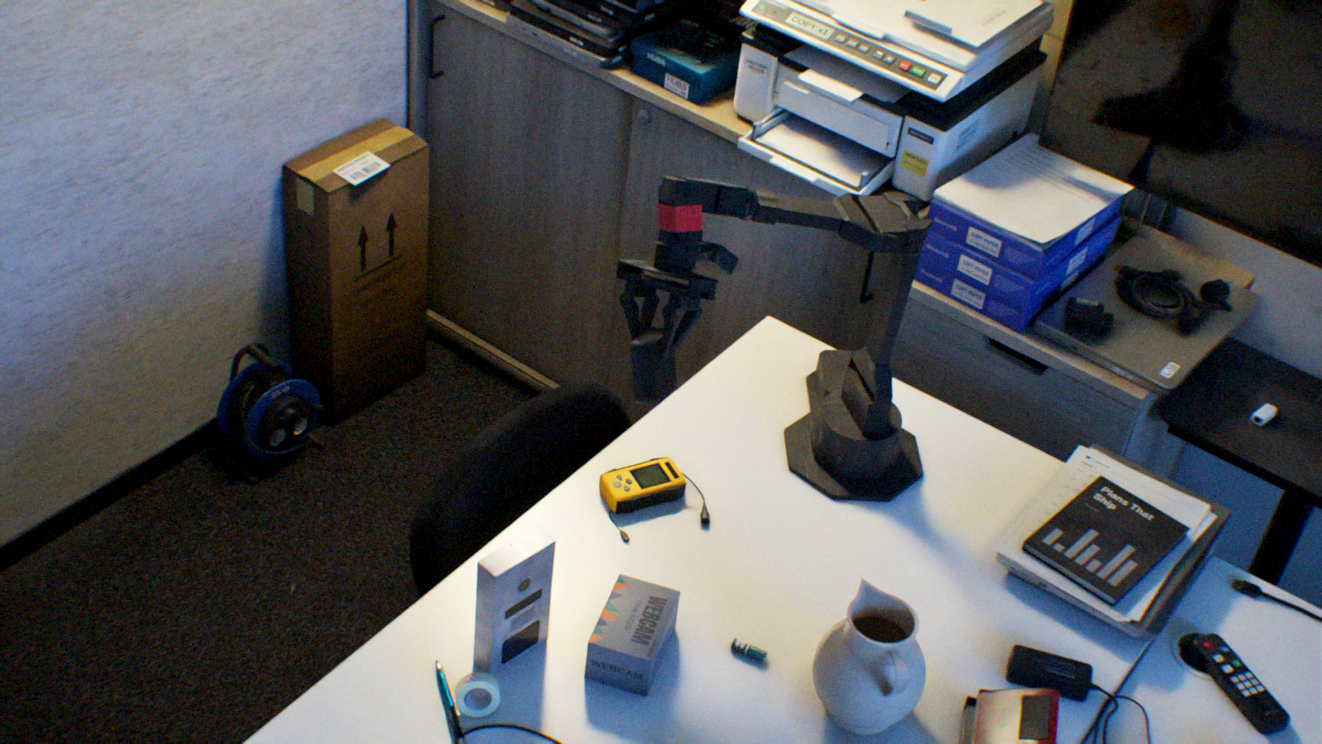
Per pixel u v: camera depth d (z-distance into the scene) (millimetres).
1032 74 3010
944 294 2833
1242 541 3321
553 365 3711
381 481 3520
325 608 3232
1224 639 2374
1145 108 2655
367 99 3466
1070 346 2744
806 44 2957
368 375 3646
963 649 2288
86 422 3232
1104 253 2943
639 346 2170
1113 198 2818
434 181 3673
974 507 2513
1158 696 2281
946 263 2798
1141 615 2310
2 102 2737
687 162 3155
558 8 3187
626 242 3356
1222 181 2637
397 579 3309
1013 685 2246
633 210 3302
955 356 2865
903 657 2084
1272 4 2436
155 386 3343
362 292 3494
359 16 3332
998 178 2831
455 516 2352
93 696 3015
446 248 3754
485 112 3470
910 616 2104
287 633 3174
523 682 2166
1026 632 2324
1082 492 2473
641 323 2229
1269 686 2316
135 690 3035
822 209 2254
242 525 3381
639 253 3348
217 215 3263
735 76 3143
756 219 2206
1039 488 2561
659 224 2184
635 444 2547
